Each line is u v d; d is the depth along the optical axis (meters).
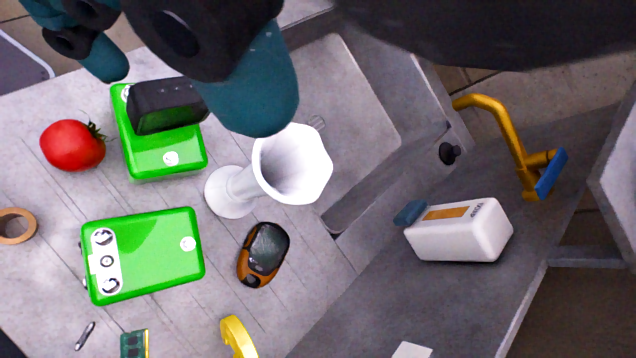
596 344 0.480
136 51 0.481
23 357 0.596
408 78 0.837
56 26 0.251
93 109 0.441
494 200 0.450
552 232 0.425
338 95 0.869
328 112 0.843
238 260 0.495
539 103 0.912
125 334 0.417
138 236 0.398
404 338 0.410
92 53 0.274
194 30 0.082
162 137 0.432
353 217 0.641
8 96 0.399
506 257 0.433
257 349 0.500
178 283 0.415
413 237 0.508
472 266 0.455
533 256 0.407
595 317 0.515
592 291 0.556
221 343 0.476
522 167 0.503
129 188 0.448
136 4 0.083
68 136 0.371
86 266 0.373
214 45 0.084
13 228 0.382
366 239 0.639
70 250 0.405
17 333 0.369
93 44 0.272
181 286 0.461
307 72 0.830
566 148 0.589
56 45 0.266
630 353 0.447
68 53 0.272
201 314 0.468
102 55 0.279
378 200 0.670
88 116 0.437
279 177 0.420
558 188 0.499
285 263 0.546
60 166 0.379
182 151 0.442
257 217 0.532
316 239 0.583
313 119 0.815
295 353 0.512
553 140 0.643
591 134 0.582
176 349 0.446
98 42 0.274
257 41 0.094
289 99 0.112
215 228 0.497
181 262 0.418
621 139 0.330
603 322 0.502
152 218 0.409
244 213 0.512
